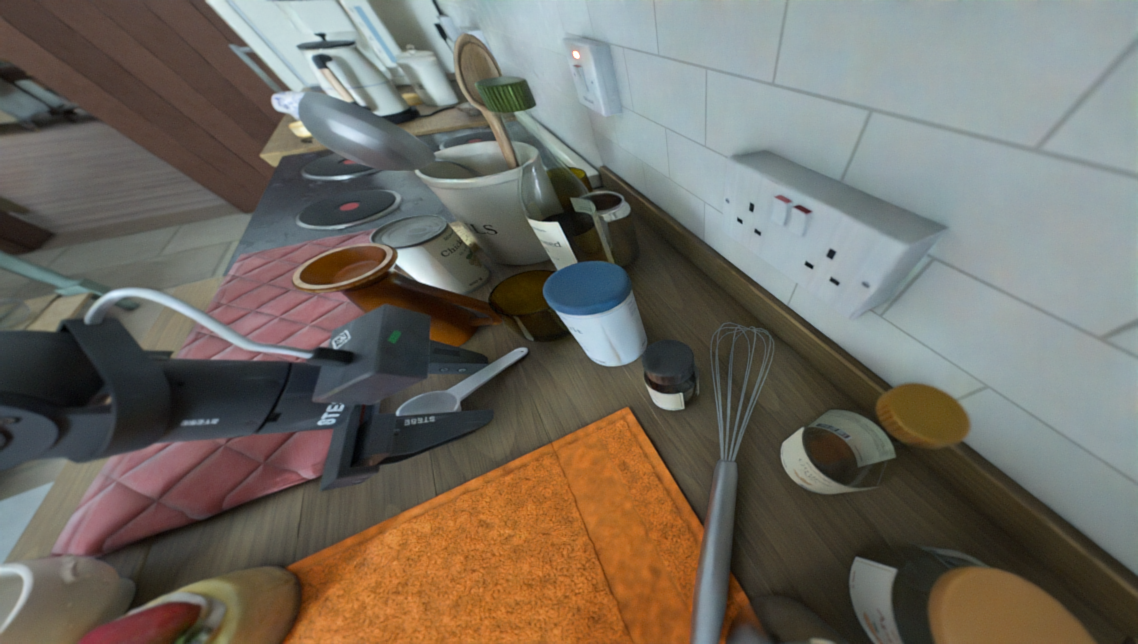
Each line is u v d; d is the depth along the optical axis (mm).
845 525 254
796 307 340
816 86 198
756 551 243
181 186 2557
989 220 161
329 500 271
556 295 268
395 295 314
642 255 504
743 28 219
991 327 187
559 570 234
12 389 150
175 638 179
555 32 487
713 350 374
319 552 243
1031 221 148
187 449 284
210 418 190
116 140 3351
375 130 264
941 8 136
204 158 1929
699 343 381
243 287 437
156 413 174
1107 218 129
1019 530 234
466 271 428
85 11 1426
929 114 159
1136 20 102
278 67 1307
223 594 202
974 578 157
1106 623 214
